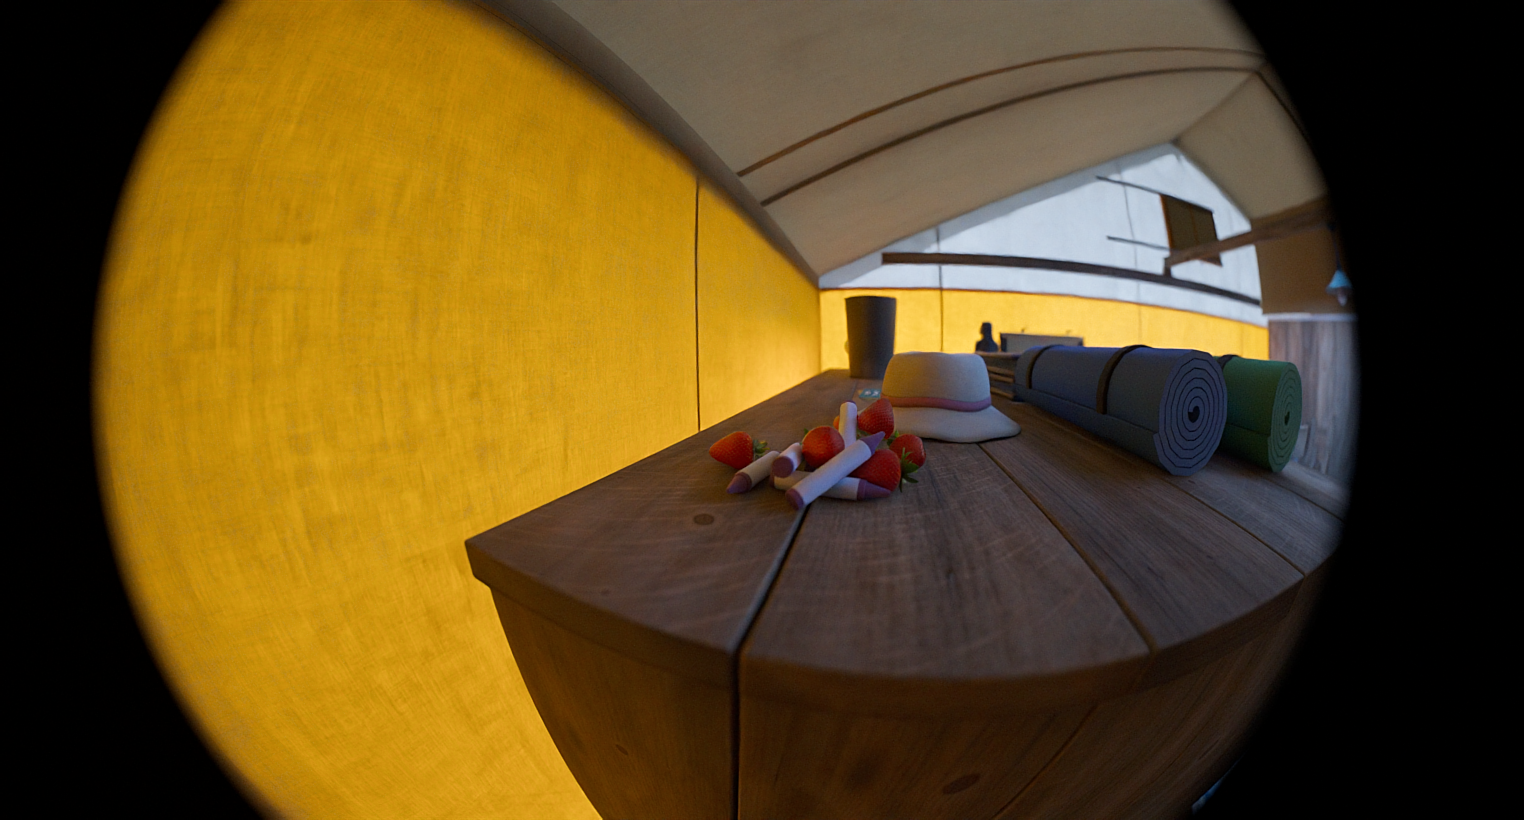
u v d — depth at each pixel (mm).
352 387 162
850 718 117
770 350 1100
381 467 181
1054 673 76
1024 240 1621
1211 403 158
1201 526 105
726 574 178
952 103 661
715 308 716
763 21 365
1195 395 170
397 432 194
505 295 281
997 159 1014
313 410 135
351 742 89
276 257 101
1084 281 1489
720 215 718
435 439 222
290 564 104
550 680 194
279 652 73
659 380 531
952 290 1823
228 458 76
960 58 482
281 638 79
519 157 271
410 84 152
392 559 179
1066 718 77
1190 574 78
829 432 291
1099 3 207
